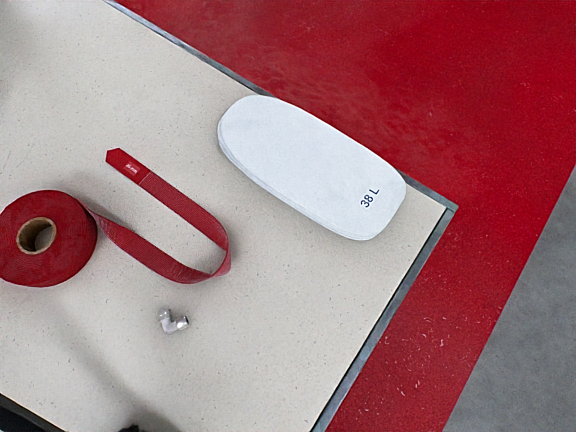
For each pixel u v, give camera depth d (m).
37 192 0.406
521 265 1.183
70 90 0.486
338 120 1.380
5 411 0.269
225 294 0.391
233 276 0.398
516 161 1.316
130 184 0.437
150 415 0.351
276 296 0.390
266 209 0.425
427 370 1.074
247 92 0.484
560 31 1.530
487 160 1.318
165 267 0.400
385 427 1.023
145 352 0.371
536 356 1.088
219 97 0.481
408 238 0.412
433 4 1.587
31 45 0.514
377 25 1.546
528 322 1.122
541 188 1.278
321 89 1.431
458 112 1.390
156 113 0.473
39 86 0.489
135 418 0.350
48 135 0.462
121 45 0.513
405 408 1.040
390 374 1.071
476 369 1.076
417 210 0.424
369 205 0.403
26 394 0.358
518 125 1.369
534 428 1.022
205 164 0.446
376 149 1.335
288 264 0.402
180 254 0.407
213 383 0.361
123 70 0.498
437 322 1.122
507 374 1.071
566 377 1.068
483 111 1.391
